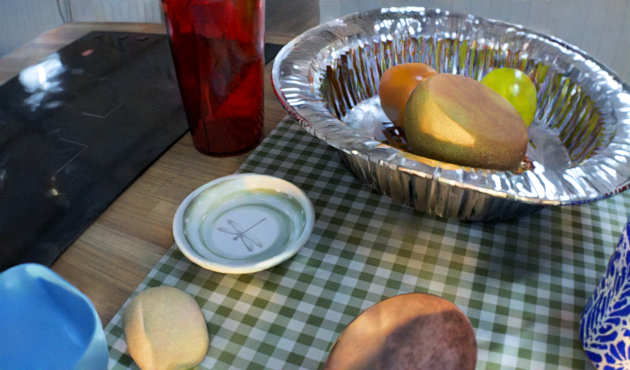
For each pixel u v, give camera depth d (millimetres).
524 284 293
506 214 331
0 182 378
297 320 276
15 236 321
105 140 432
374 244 327
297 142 430
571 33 1672
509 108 348
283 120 462
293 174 391
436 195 323
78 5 2434
